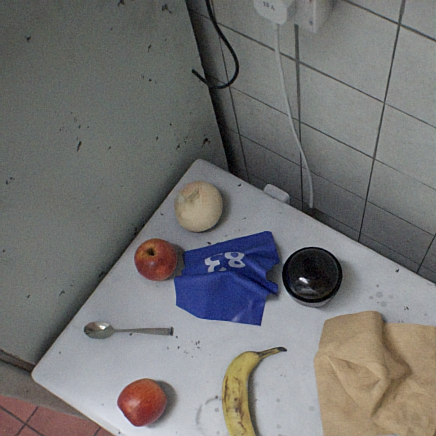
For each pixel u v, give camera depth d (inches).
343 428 33.93
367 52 29.86
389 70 30.10
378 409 33.82
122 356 35.91
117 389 35.17
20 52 24.21
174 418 34.51
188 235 38.85
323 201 47.92
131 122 33.64
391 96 31.78
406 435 33.20
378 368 32.97
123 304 37.13
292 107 38.27
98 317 36.84
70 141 29.76
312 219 39.27
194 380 35.32
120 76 30.71
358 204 44.91
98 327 36.48
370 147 37.21
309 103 36.77
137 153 35.82
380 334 34.60
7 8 22.62
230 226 39.06
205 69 40.27
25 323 34.25
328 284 33.77
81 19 26.29
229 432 33.14
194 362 35.72
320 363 35.53
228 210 39.50
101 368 35.65
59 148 29.29
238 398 33.43
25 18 23.59
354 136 37.15
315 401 34.78
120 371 35.57
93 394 35.08
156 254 35.65
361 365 35.05
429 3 25.10
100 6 26.93
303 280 33.60
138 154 35.97
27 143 27.15
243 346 36.05
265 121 41.85
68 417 67.00
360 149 38.06
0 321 32.04
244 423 32.99
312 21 27.41
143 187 38.48
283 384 35.17
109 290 37.49
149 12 30.22
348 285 37.44
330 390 34.77
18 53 24.15
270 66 35.67
